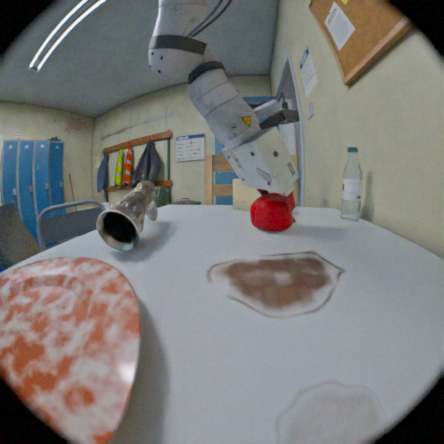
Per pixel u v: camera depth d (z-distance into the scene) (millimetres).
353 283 112
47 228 410
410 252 126
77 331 55
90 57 710
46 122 1190
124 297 88
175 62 136
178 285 137
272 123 231
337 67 307
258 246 227
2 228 368
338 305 92
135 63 1180
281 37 717
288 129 1646
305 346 65
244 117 188
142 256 192
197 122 2061
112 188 2522
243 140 207
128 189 2517
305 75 609
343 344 56
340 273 133
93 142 2463
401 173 193
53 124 1362
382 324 54
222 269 166
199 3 62
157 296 119
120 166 2295
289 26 480
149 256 194
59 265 109
